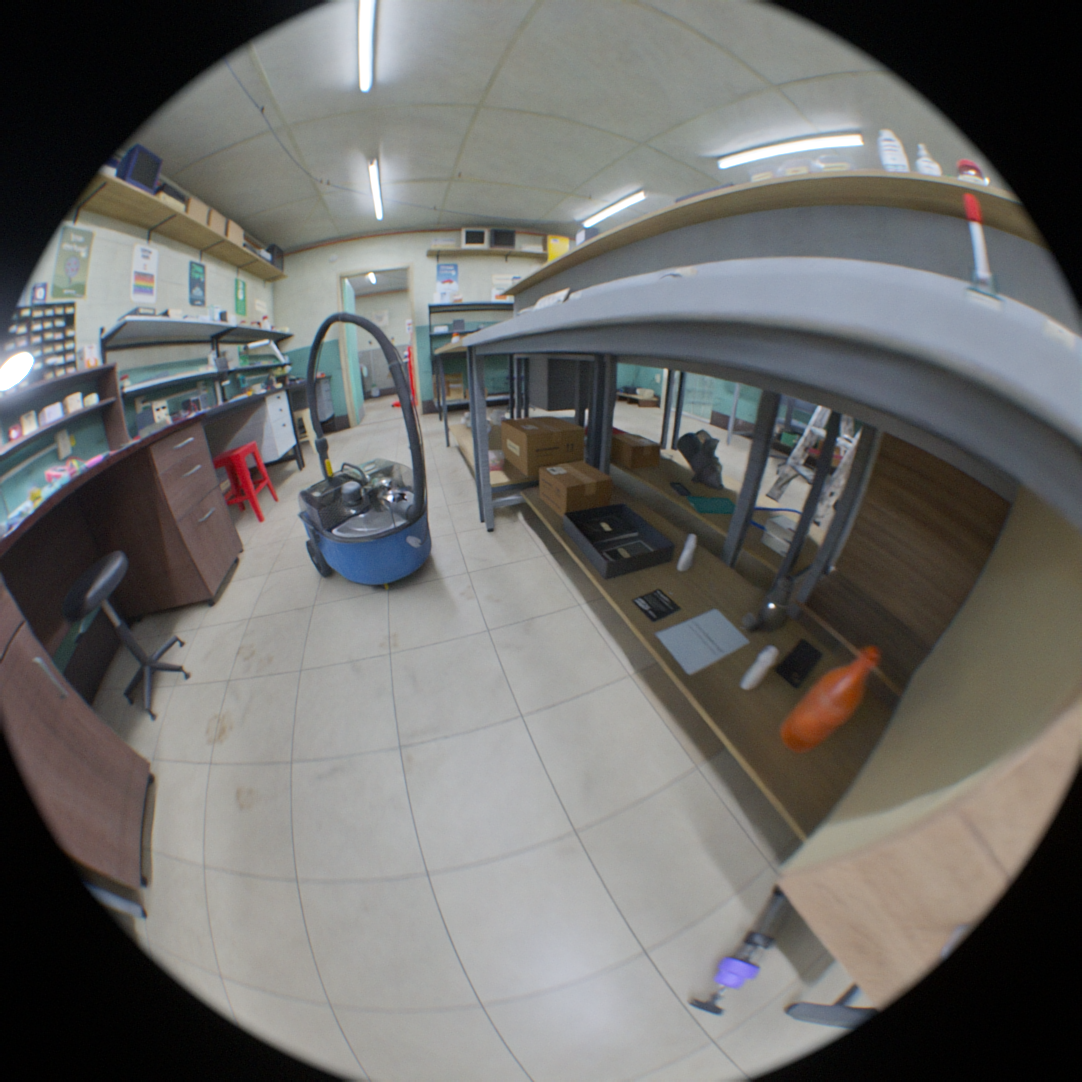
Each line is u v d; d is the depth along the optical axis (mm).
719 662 634
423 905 307
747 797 476
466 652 863
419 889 335
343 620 932
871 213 209
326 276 2543
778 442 2649
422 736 635
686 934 247
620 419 3601
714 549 1307
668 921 280
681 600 814
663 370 4232
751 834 401
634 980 177
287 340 2736
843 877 97
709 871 355
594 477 1191
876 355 104
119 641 549
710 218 590
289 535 1385
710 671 616
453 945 243
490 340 775
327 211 1646
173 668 549
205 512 886
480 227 2909
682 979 159
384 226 2414
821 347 137
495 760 601
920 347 67
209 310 1173
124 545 560
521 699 741
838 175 176
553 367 2179
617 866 396
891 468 485
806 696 423
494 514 1558
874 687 622
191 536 775
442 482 1916
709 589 848
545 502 1305
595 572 921
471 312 3537
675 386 5236
